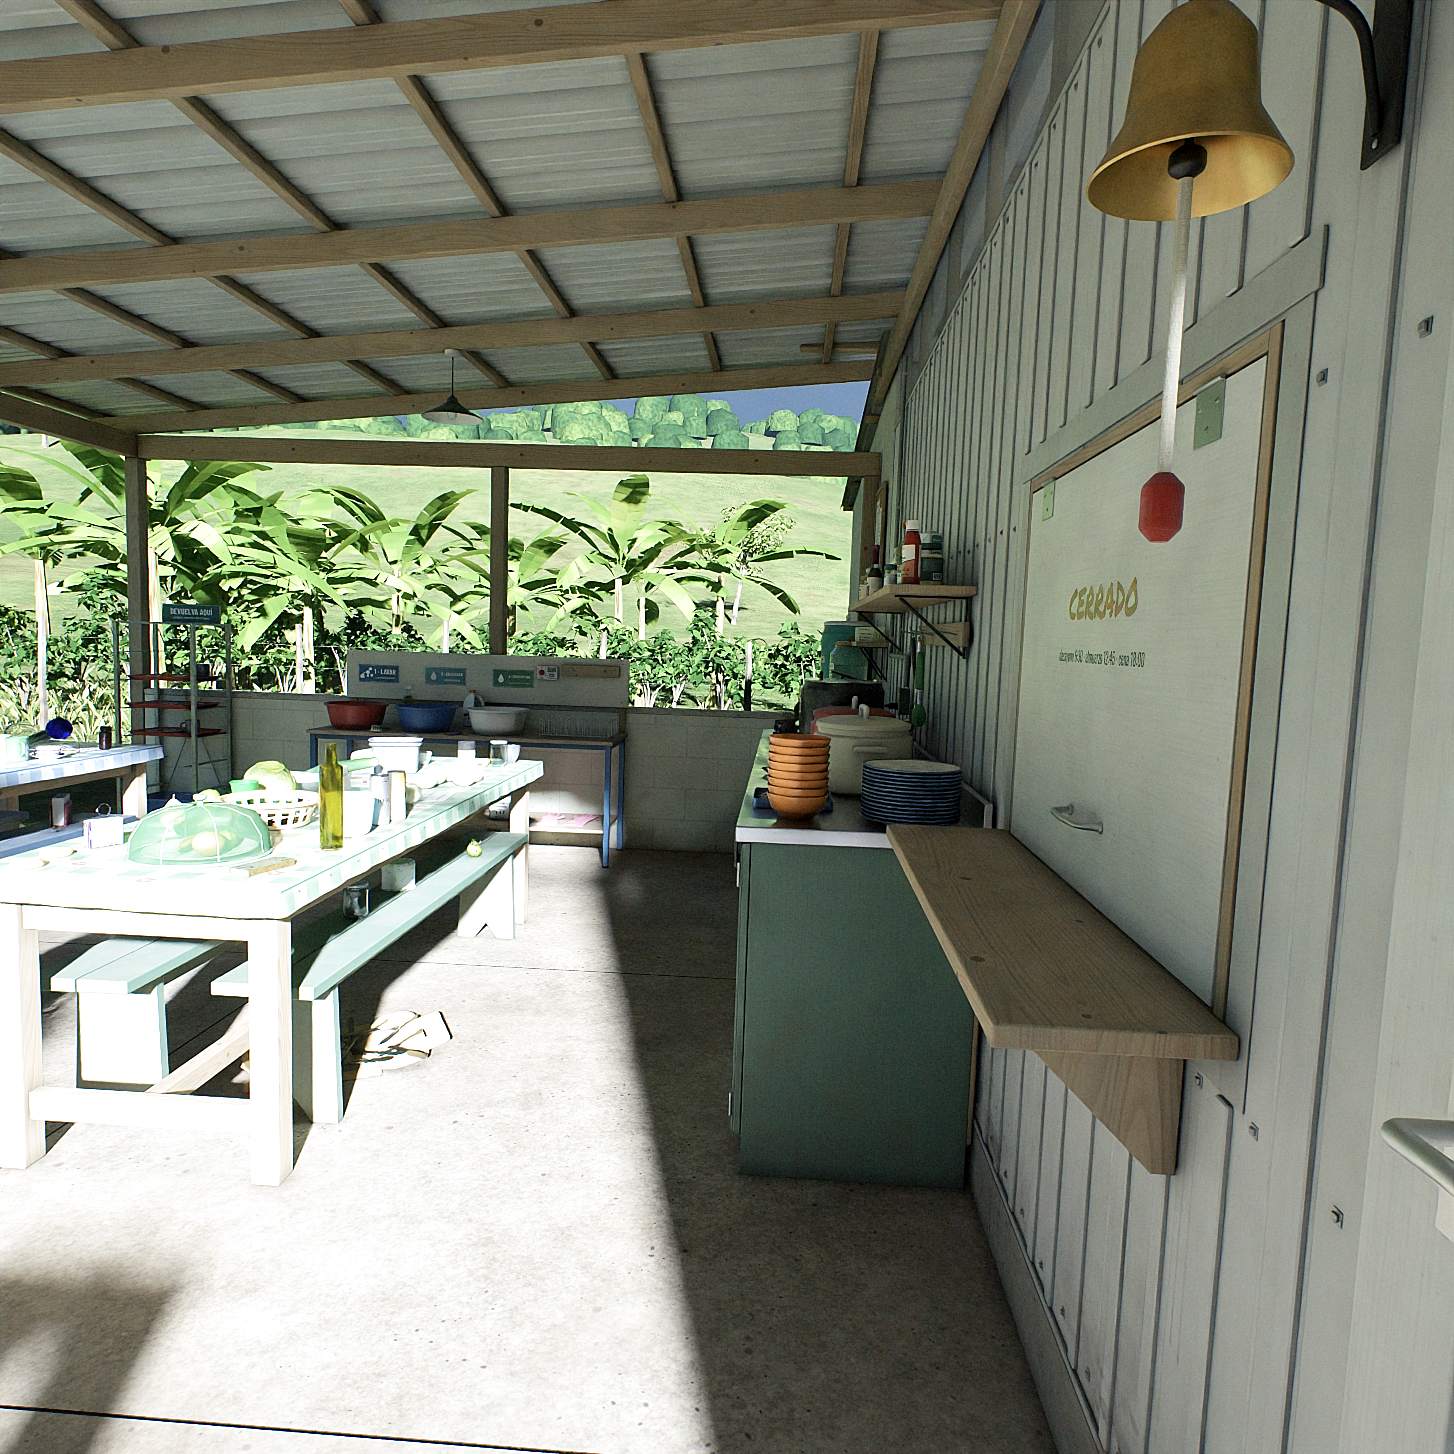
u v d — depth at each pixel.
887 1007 2.428
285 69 2.549
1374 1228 0.769
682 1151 2.596
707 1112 2.813
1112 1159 1.482
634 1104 2.846
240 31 2.608
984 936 1.420
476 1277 2.063
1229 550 1.155
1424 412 0.813
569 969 3.965
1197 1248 1.177
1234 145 0.895
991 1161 2.251
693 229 3.640
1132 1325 1.373
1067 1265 1.678
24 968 2.377
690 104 3.084
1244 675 1.106
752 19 2.470
